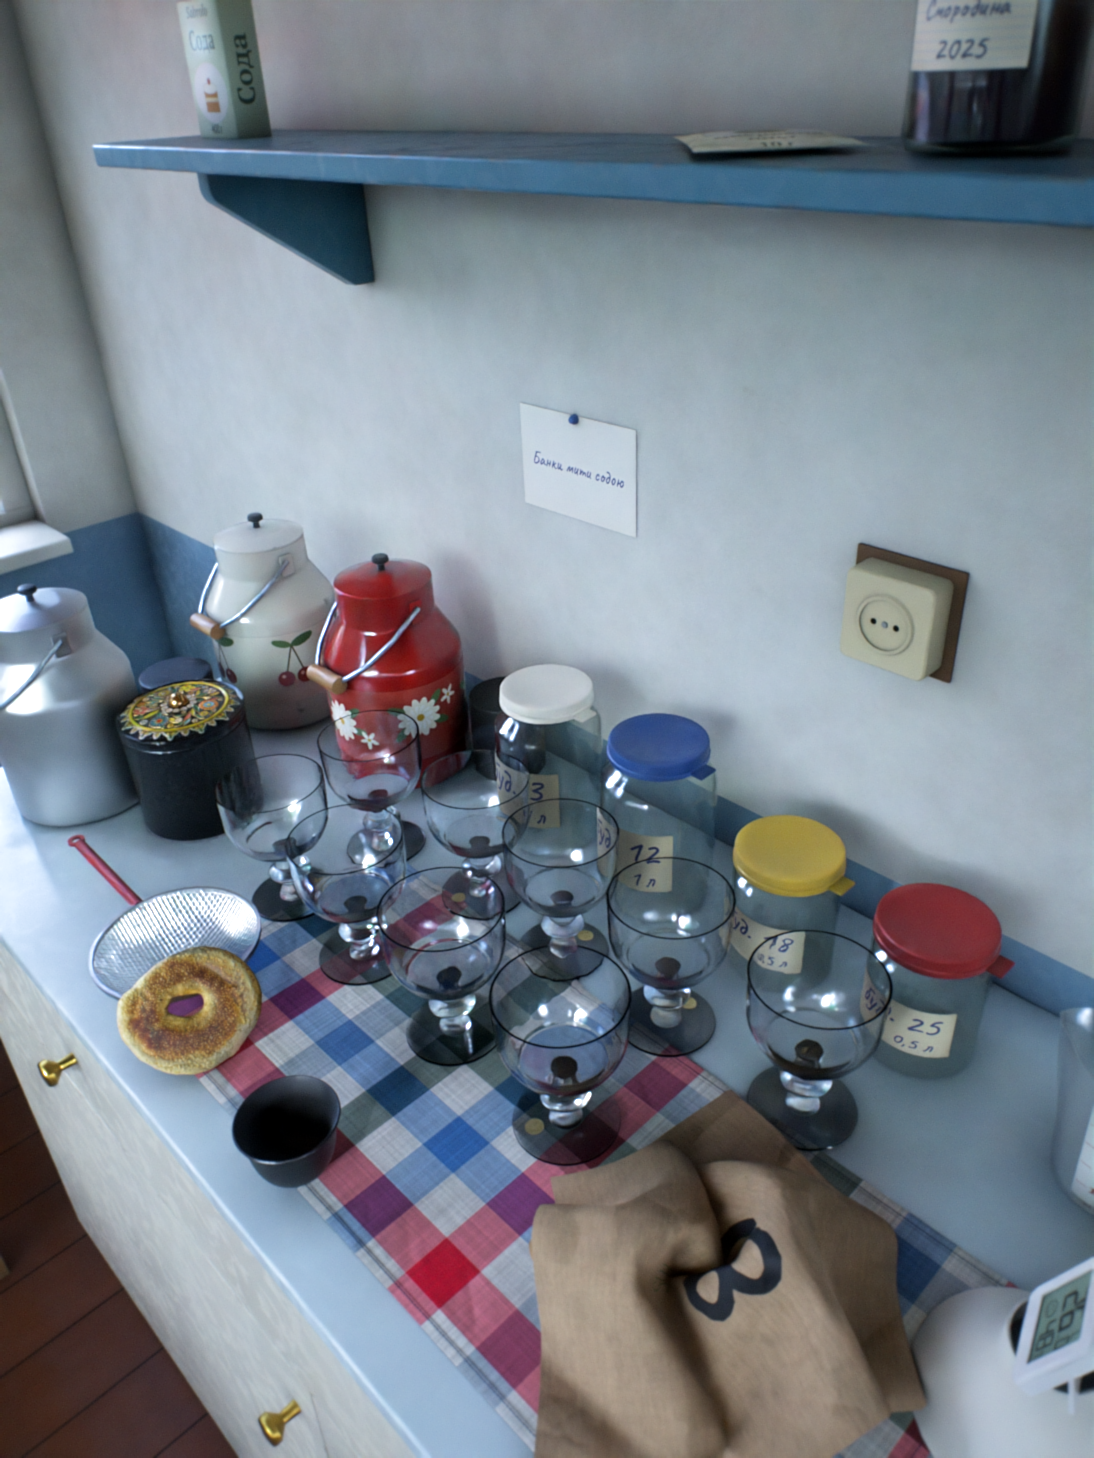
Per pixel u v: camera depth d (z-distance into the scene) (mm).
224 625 1230
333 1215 749
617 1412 627
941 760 864
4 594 1736
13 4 1470
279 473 1446
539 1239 666
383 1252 724
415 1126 809
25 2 1445
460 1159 783
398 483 1257
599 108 857
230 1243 811
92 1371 1461
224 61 982
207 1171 784
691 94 795
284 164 846
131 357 1631
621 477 995
